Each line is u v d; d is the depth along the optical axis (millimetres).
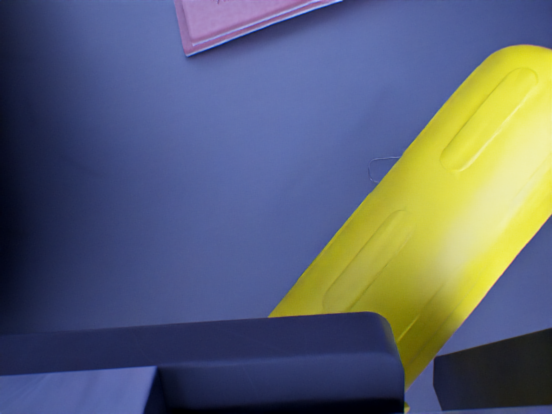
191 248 234
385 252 131
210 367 55
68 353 58
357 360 54
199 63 251
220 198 237
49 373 55
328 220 228
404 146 229
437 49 236
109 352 57
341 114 236
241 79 247
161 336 59
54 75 261
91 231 242
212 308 227
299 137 237
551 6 232
